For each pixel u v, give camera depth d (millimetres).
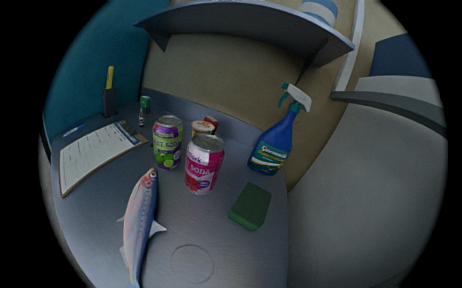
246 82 410
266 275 122
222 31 290
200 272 102
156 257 91
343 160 276
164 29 246
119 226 89
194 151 163
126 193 140
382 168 129
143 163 213
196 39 338
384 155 130
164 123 182
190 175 183
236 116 484
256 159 340
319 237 225
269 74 377
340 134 326
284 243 186
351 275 67
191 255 120
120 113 315
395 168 92
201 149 160
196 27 262
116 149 187
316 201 325
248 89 422
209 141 188
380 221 87
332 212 234
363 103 177
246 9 133
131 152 216
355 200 178
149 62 411
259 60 357
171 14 138
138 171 190
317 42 169
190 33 321
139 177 182
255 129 444
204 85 445
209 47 356
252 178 329
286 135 300
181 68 418
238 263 133
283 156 327
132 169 185
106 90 193
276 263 145
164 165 213
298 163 518
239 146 460
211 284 91
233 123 452
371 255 62
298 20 120
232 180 294
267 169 350
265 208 215
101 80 180
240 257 143
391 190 89
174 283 71
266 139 309
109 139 192
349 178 227
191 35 327
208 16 180
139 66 360
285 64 343
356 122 251
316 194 343
